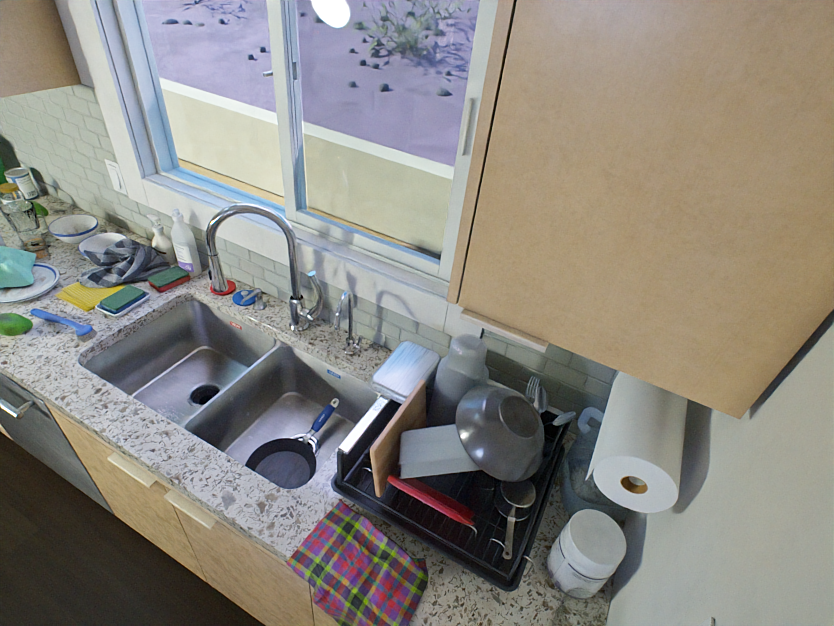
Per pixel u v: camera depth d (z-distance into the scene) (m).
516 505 0.972
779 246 0.529
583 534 0.889
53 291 1.487
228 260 1.591
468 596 0.929
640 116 0.525
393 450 0.989
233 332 1.588
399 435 0.998
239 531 1.017
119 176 1.620
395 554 0.961
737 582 0.525
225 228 1.495
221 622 1.623
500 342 1.218
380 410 1.043
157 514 1.421
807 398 0.540
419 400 1.055
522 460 0.900
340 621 0.951
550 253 0.665
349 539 0.987
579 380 1.163
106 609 1.616
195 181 1.578
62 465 1.715
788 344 0.580
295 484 1.334
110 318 1.421
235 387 1.342
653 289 0.623
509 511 0.989
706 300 0.598
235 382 1.335
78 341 1.336
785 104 0.462
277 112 1.242
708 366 0.644
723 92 0.480
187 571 1.734
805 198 0.494
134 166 1.548
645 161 0.547
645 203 0.571
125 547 1.775
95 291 1.495
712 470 0.722
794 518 0.471
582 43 0.515
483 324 0.774
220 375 1.618
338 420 1.526
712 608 0.555
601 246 0.625
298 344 1.444
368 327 1.436
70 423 1.332
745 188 0.515
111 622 1.589
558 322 0.720
